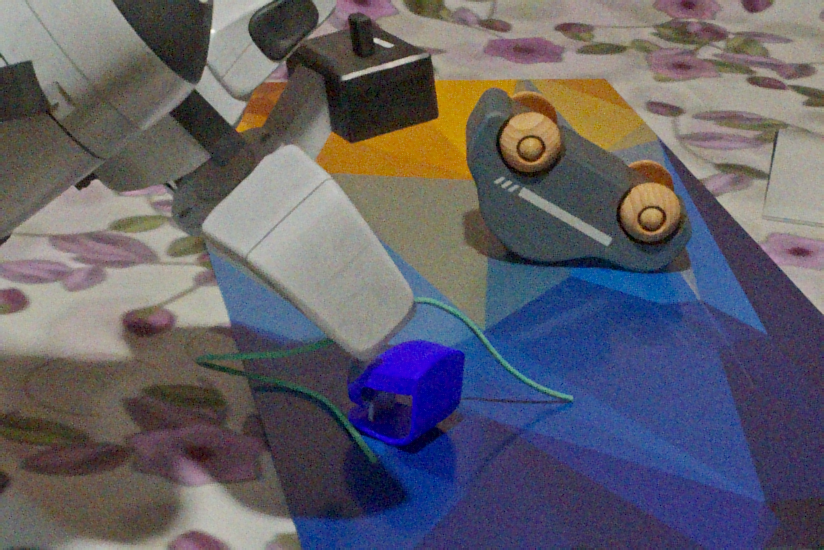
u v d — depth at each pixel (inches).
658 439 41.66
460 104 59.94
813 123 60.58
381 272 35.59
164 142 35.63
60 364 43.43
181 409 41.91
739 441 41.79
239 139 36.41
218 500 38.65
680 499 39.48
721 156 57.53
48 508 37.09
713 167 56.68
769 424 42.55
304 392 42.57
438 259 49.43
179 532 37.49
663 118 60.21
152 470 39.54
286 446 40.50
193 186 38.53
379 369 40.16
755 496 39.75
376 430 40.98
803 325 47.16
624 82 63.08
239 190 36.69
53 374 42.99
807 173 55.82
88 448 40.18
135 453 40.11
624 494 39.53
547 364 44.53
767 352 45.72
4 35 30.63
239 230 35.74
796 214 53.46
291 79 38.62
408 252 49.71
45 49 30.62
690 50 66.51
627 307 47.51
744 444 41.68
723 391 43.82
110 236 49.85
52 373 43.03
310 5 36.40
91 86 30.93
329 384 43.06
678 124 59.80
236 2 36.26
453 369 40.80
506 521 38.34
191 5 31.68
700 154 57.58
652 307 47.59
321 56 38.31
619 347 45.52
